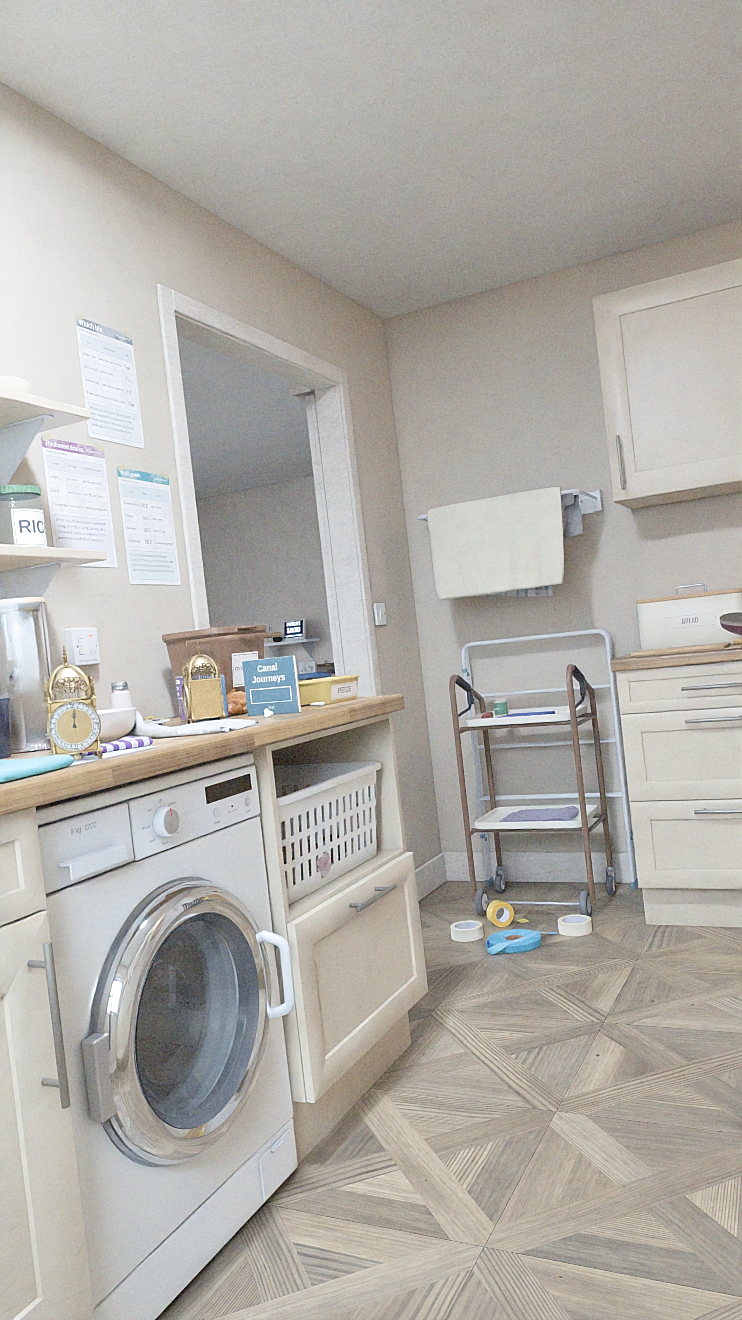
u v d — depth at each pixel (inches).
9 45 80.41
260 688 83.26
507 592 147.13
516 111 99.21
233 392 191.27
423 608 158.24
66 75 85.22
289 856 77.68
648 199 123.59
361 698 93.56
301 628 288.51
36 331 86.22
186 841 64.98
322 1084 75.02
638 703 121.24
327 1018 77.16
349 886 83.56
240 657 94.45
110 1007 55.68
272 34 82.70
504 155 108.10
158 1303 58.71
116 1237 55.94
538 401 147.48
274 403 202.94
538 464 148.12
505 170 111.63
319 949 77.01
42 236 88.01
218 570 306.67
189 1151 59.76
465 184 114.01
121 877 59.07
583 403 144.46
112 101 89.83
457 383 153.11
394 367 157.76
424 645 158.58
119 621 92.72
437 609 157.14
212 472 268.78
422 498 157.06
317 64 87.61
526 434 148.65
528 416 148.33
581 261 142.23
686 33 89.04
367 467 147.01
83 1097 54.62
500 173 112.23
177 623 100.89
